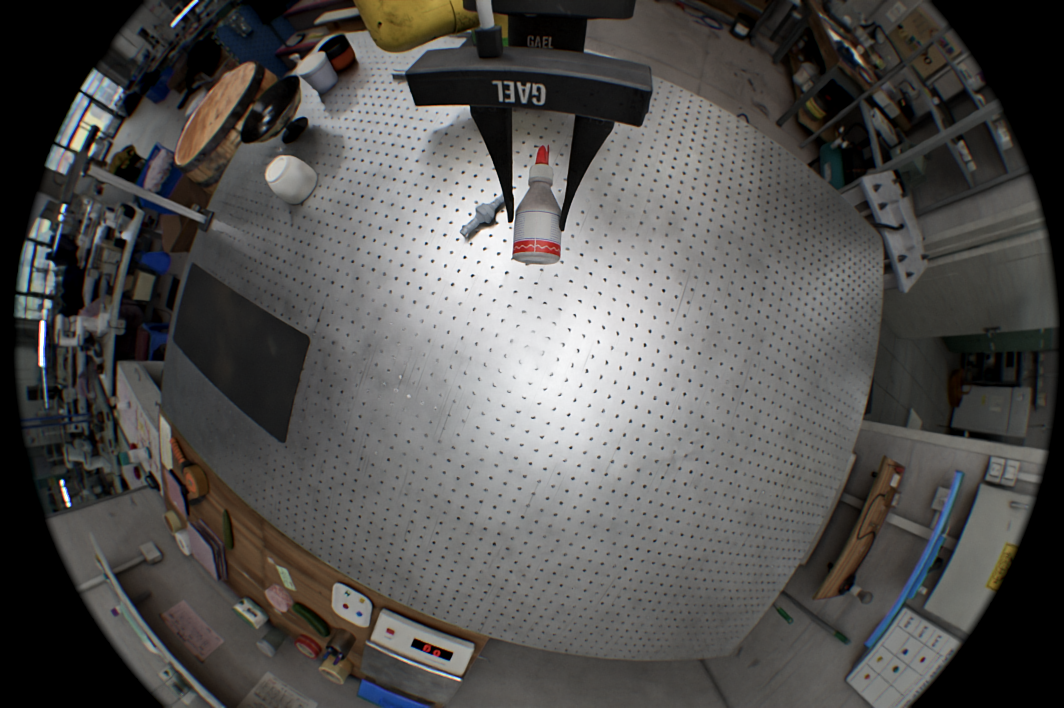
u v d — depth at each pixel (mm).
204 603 424
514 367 506
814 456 504
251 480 492
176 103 1508
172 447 559
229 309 502
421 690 490
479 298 509
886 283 684
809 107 1245
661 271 514
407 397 503
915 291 956
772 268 517
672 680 929
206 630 323
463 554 493
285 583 593
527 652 1061
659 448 503
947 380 1452
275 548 600
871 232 526
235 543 596
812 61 1336
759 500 500
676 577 496
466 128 521
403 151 518
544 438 503
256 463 494
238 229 513
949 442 430
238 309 502
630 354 508
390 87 525
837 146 1085
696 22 1533
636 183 519
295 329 502
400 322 507
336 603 581
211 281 504
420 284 510
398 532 494
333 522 492
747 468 503
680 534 498
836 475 503
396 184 516
